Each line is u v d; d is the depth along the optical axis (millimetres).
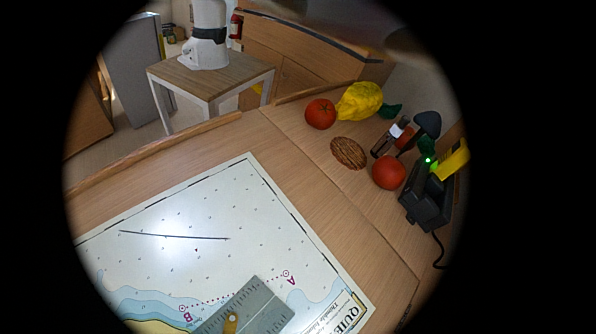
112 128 1129
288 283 173
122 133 1222
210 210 208
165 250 170
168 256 167
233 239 193
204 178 231
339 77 598
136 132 1252
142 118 1243
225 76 518
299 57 692
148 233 176
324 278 181
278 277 176
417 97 708
